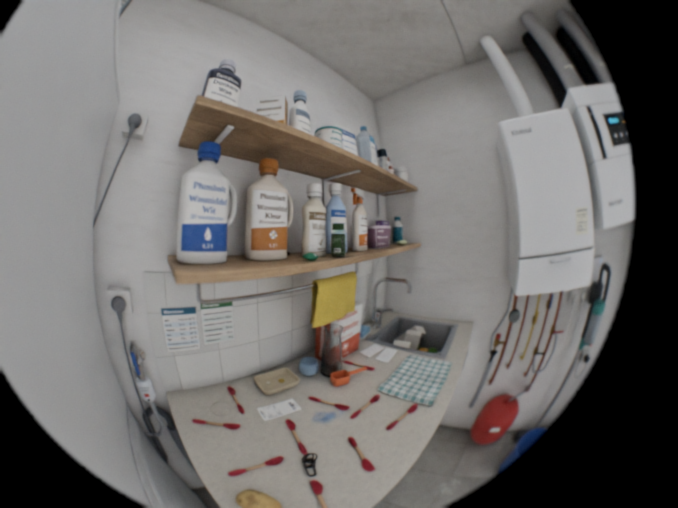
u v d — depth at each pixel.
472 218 0.834
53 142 0.115
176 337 0.438
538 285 0.330
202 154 0.439
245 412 0.358
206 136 0.485
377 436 0.242
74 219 0.207
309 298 0.773
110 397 0.155
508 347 0.473
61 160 0.145
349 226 1.002
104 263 0.358
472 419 0.391
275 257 0.524
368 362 0.617
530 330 0.398
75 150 0.184
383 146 1.342
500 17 0.350
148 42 0.448
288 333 0.685
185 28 0.538
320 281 0.547
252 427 0.300
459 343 0.568
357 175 0.837
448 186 0.965
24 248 0.066
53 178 0.130
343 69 1.113
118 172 0.411
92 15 0.080
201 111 0.371
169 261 0.412
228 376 0.504
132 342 0.355
